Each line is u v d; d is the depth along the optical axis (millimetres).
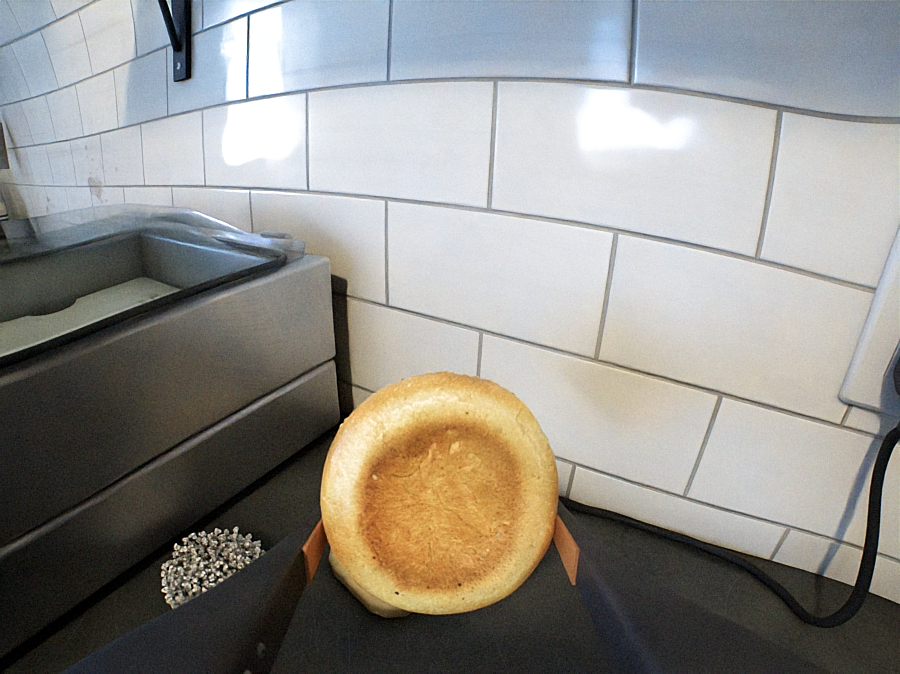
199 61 365
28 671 174
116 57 441
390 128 292
